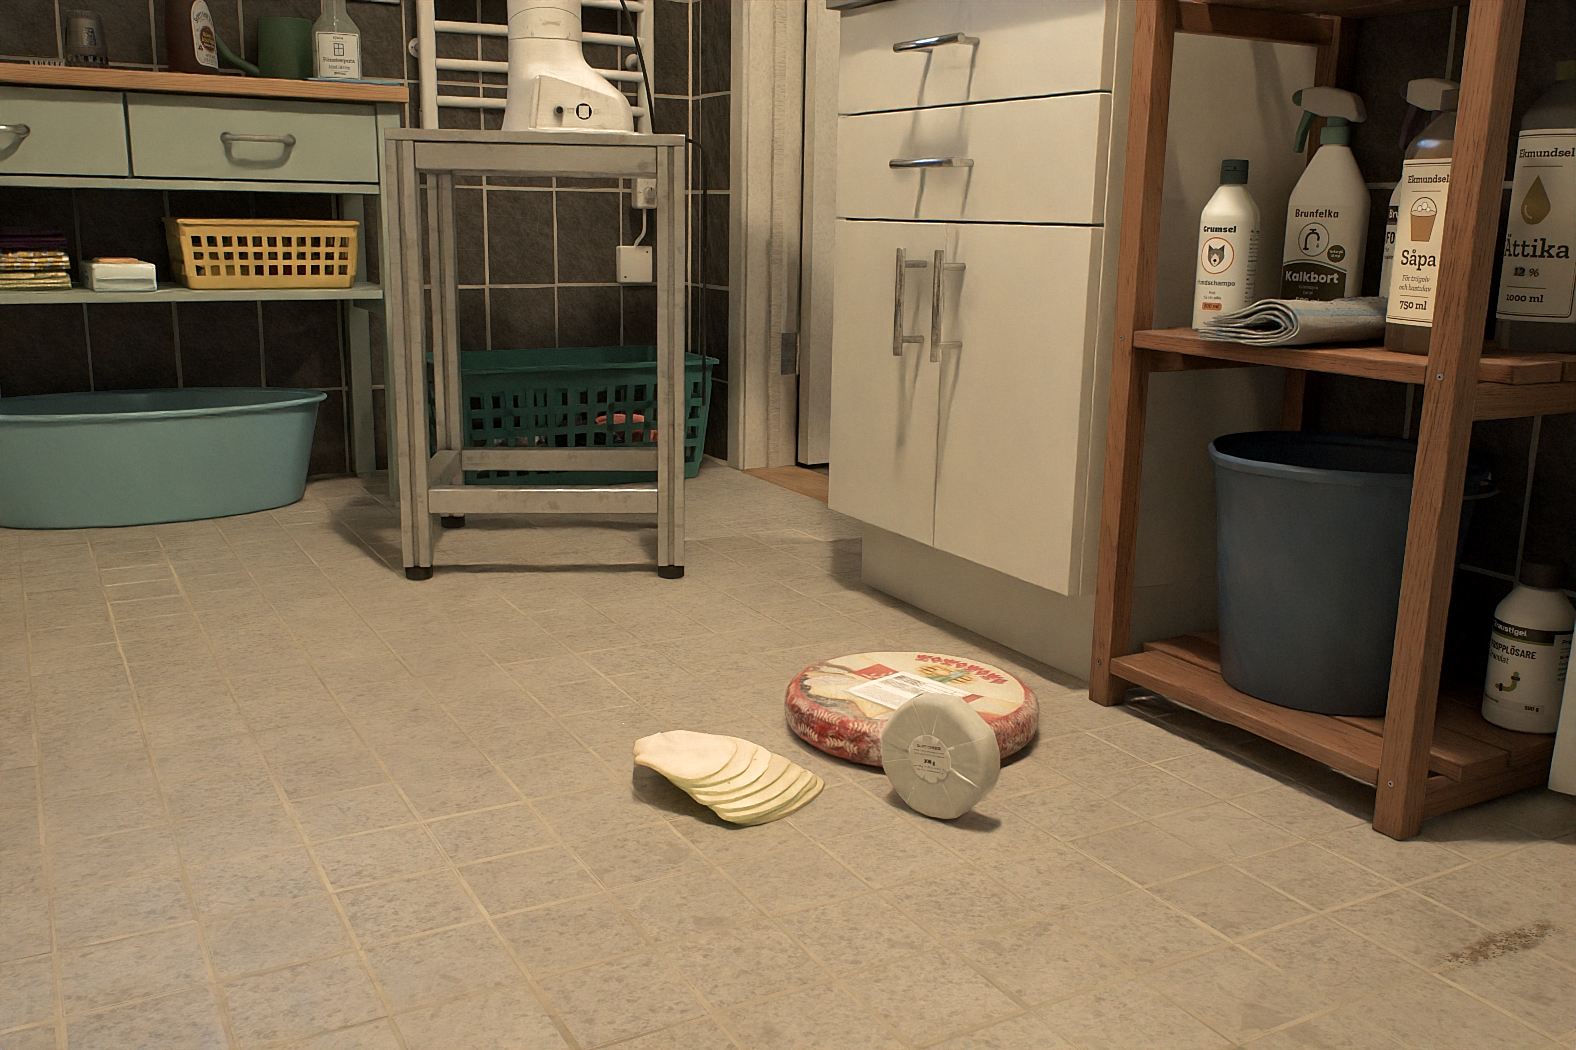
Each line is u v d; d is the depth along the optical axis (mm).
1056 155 1544
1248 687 1455
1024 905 1131
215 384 2707
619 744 1456
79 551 2216
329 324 2788
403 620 1877
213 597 1970
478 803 1306
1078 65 1500
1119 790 1361
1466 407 1181
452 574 2116
